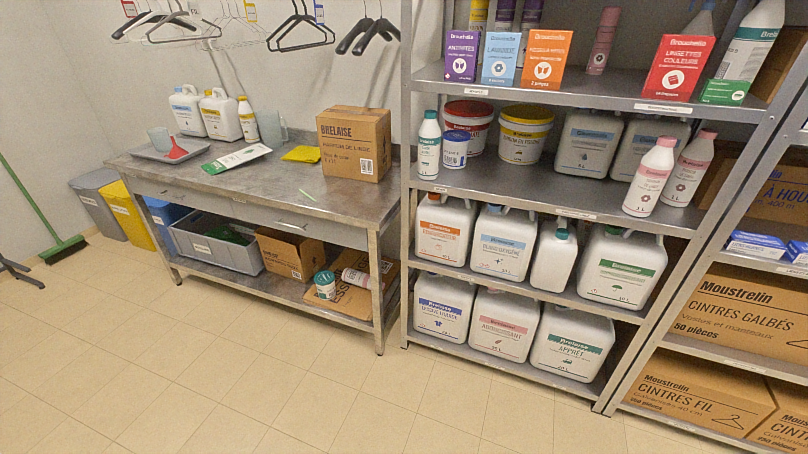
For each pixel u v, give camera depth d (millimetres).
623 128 1283
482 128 1443
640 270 1211
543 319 1550
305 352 1902
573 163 1333
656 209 1156
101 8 2088
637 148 1235
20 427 1573
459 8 1414
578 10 1280
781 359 1227
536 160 1453
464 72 1081
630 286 1256
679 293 1177
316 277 1865
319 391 1717
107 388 1727
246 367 1825
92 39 2248
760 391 1345
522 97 1038
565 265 1300
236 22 1811
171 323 2064
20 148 2298
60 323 2062
